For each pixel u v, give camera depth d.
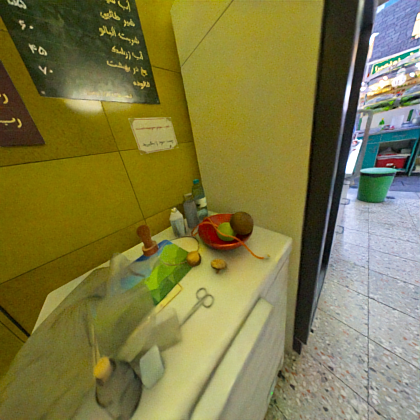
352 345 0.709
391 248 1.175
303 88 0.327
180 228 0.538
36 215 0.411
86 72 0.435
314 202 0.392
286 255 0.400
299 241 0.466
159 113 0.608
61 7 0.384
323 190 0.366
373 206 1.777
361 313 0.819
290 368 0.678
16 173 0.376
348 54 0.262
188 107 0.658
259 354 0.376
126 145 0.541
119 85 0.496
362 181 1.882
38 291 0.437
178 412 0.174
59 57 0.394
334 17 0.260
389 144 2.639
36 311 0.441
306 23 0.289
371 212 1.672
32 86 0.372
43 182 0.411
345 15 0.250
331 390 0.600
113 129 0.506
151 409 0.178
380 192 1.777
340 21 0.256
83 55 0.425
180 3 0.499
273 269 0.341
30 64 0.363
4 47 0.336
